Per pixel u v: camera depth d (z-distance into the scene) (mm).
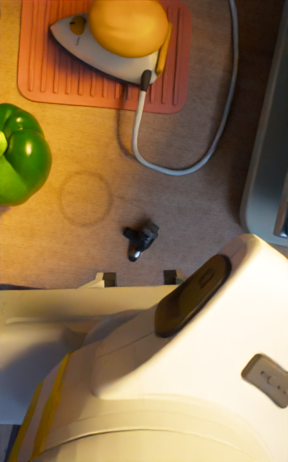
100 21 277
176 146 387
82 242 381
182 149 389
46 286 380
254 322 107
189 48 373
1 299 220
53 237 375
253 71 392
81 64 353
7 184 277
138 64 330
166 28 293
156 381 102
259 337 107
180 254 404
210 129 391
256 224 384
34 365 169
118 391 101
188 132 387
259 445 106
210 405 103
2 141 281
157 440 87
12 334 166
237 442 96
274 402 111
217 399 106
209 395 105
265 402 109
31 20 340
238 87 391
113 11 274
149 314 127
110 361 113
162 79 372
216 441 92
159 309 122
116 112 370
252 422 109
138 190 385
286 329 109
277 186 383
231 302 105
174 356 102
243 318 106
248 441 101
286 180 323
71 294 225
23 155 274
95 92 361
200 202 400
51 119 359
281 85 369
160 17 285
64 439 92
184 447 87
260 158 375
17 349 166
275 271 108
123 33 279
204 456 86
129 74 338
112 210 383
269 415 110
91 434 91
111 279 269
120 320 172
